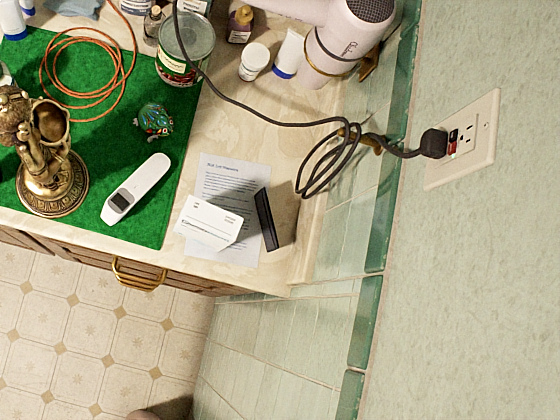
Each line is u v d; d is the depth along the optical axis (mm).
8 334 1680
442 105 544
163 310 1722
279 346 890
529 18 416
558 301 317
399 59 661
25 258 1728
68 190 888
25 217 914
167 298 1729
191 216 776
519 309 353
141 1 938
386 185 613
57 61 966
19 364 1665
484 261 409
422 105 593
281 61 937
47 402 1648
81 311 1707
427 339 464
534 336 331
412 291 514
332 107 886
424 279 497
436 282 474
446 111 532
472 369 388
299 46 874
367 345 559
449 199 487
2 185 918
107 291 1723
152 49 984
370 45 679
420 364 464
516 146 401
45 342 1682
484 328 387
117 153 939
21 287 1710
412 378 470
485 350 378
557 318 314
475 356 388
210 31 897
